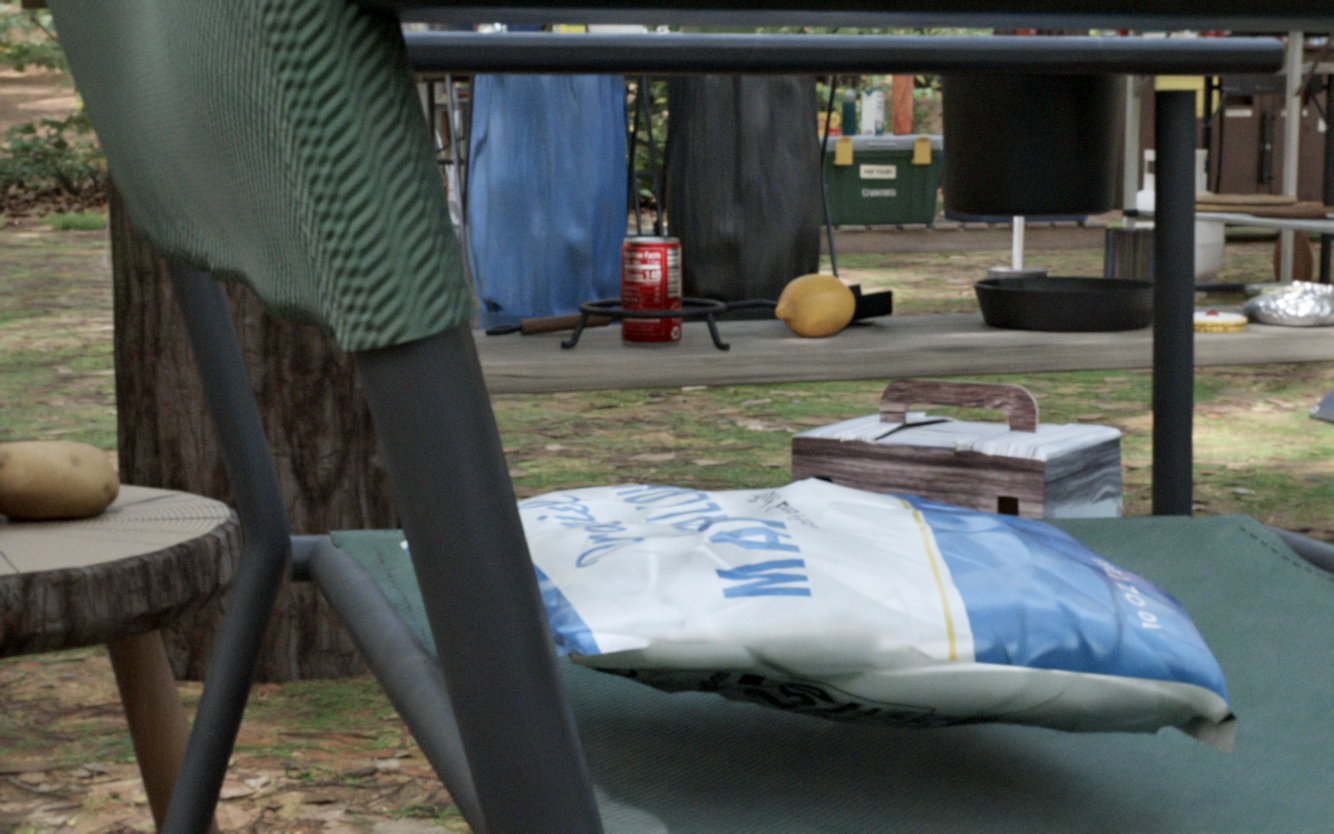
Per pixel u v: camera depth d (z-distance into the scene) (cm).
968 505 184.6
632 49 86.7
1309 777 68.4
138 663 128.0
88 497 122.8
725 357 233.9
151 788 130.4
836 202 881.9
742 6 32.1
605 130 467.0
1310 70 597.1
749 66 88.3
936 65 90.6
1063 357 245.4
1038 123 99.1
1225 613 85.1
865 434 190.3
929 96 1592.0
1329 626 83.3
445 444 33.4
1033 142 99.3
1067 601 61.0
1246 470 356.5
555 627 56.5
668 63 87.3
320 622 226.7
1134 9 33.9
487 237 470.7
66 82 1272.9
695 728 69.4
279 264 38.3
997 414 422.1
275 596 88.1
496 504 34.0
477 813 54.3
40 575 110.3
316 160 32.4
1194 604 85.9
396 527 232.5
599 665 56.0
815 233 485.8
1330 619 84.0
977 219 902.9
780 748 68.1
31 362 510.2
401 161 32.5
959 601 60.5
